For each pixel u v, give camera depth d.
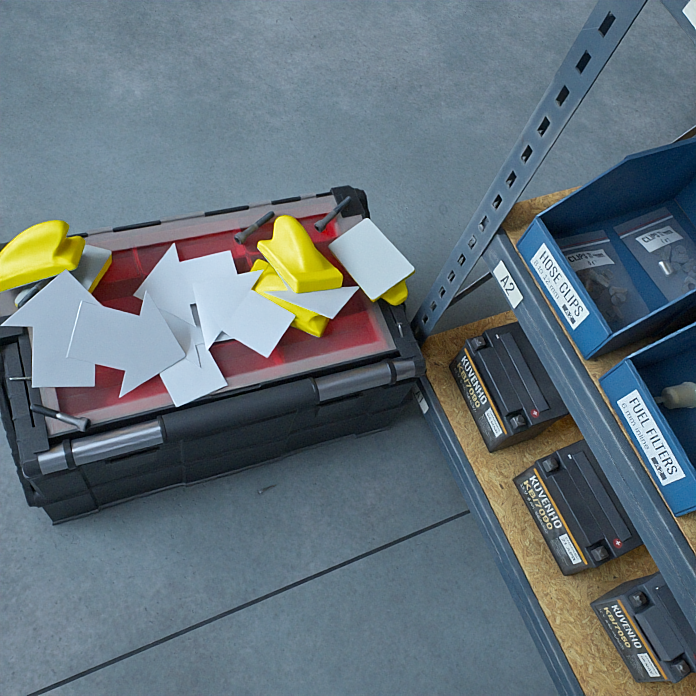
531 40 1.679
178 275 0.952
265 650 0.990
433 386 1.075
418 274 1.320
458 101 1.543
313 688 0.979
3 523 1.000
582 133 1.570
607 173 0.709
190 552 1.029
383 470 1.138
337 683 0.988
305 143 1.411
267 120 1.419
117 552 1.011
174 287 0.943
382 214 1.367
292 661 0.990
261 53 1.498
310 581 1.042
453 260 0.880
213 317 0.927
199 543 1.037
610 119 1.607
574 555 0.938
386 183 1.403
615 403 0.708
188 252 1.037
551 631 0.944
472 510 1.036
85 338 0.847
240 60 1.478
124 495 1.019
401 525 1.104
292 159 1.387
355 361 0.945
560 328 0.747
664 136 1.615
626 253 0.805
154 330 0.884
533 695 1.028
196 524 1.048
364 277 0.955
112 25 1.456
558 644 0.938
